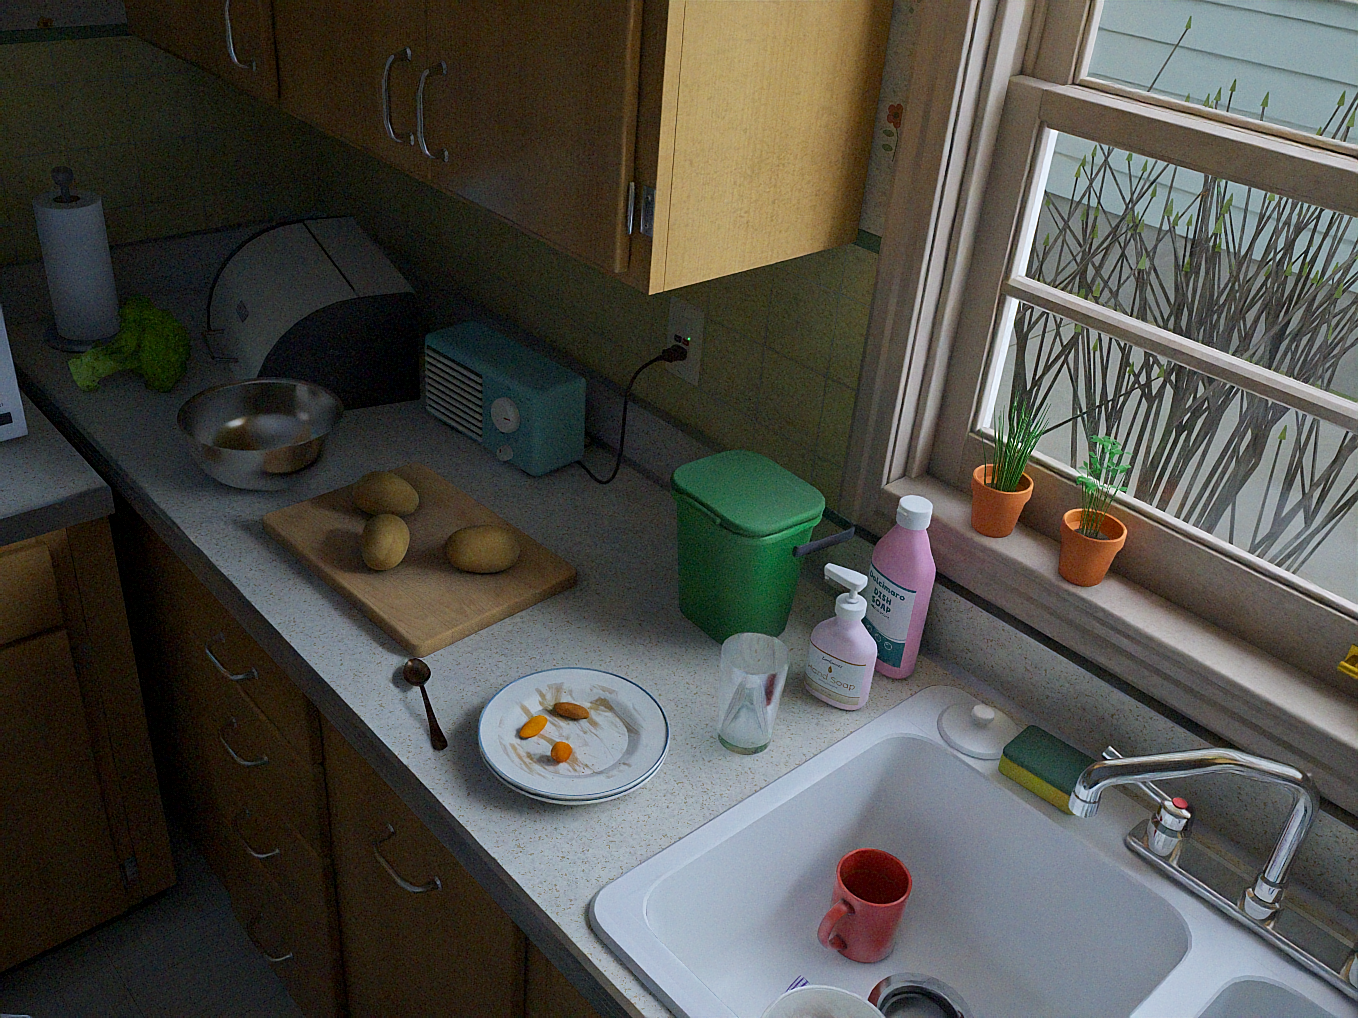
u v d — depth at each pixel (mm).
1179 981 1128
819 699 1441
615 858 1210
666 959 1105
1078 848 1272
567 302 1914
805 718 1410
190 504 1689
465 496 1721
